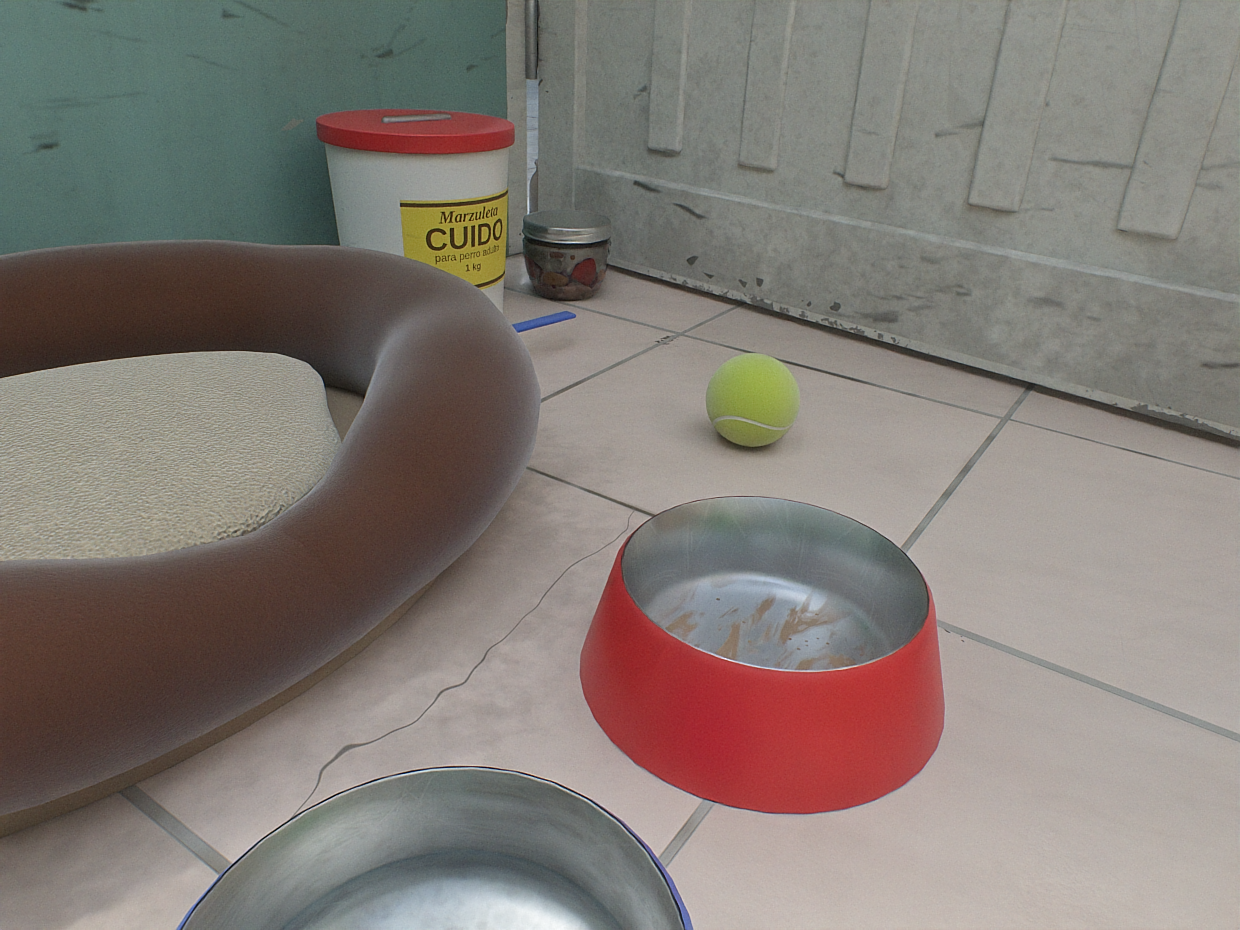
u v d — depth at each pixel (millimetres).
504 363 489
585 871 292
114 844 329
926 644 374
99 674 300
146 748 319
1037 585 508
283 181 803
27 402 469
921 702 374
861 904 322
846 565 457
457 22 916
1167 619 486
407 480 412
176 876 319
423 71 897
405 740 380
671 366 784
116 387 496
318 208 841
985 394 761
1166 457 668
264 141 777
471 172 734
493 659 429
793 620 455
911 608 411
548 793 292
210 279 596
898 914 319
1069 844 350
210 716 335
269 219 802
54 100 637
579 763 374
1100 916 323
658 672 364
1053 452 666
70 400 476
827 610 461
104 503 411
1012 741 398
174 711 320
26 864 321
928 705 380
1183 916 325
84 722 297
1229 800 375
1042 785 376
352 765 367
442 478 422
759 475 610
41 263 566
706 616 454
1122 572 525
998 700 421
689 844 341
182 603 327
